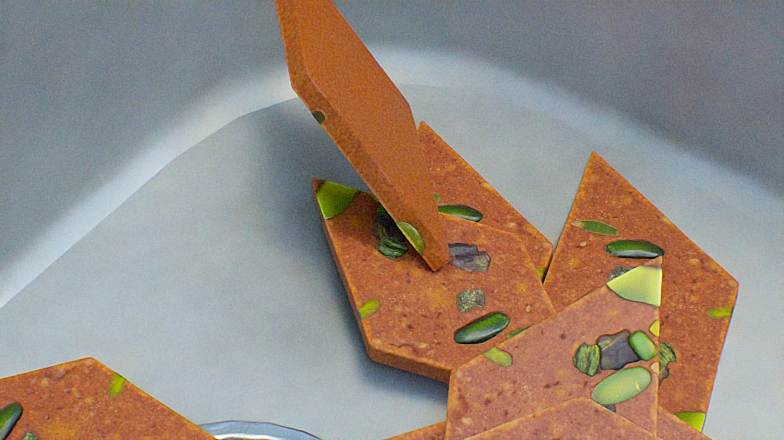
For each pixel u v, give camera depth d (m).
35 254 0.366
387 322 0.340
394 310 0.342
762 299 0.357
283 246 0.369
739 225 0.372
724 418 0.335
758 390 0.340
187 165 0.387
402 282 0.347
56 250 0.368
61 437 0.326
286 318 0.355
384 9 0.405
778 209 0.372
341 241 0.355
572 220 0.366
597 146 0.390
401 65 0.408
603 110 0.393
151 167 0.386
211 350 0.349
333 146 0.391
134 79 0.378
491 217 0.368
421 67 0.407
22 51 0.347
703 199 0.377
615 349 0.320
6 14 0.340
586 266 0.357
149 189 0.382
